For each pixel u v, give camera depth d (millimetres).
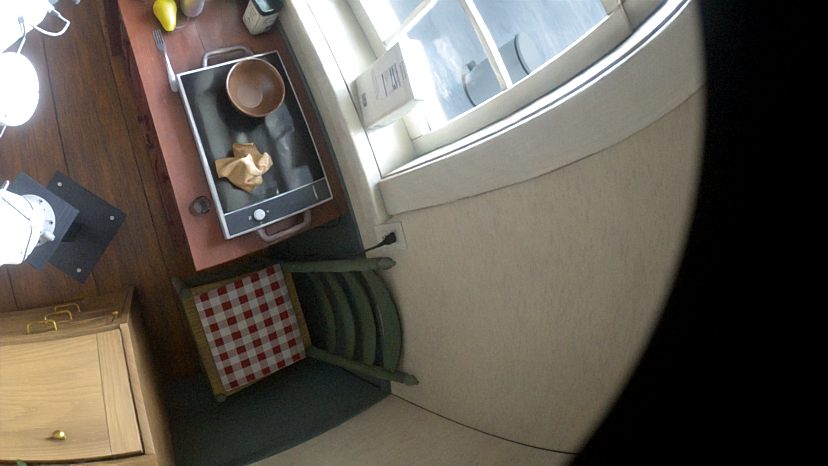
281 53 1032
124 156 1753
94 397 611
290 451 585
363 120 762
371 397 664
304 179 853
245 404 955
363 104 762
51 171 1724
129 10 1083
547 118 262
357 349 845
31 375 679
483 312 374
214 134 899
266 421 792
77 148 1767
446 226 506
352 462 427
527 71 1301
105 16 1593
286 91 939
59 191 1677
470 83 1815
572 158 215
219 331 1051
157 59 1023
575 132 211
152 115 965
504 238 353
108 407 582
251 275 1125
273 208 830
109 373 673
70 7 2061
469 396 337
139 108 1575
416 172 572
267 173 861
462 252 456
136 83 1420
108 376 665
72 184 1690
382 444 435
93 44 1972
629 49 111
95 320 934
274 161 872
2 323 1091
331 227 911
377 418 553
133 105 1846
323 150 925
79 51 1957
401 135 749
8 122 478
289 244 1338
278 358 1002
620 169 129
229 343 1033
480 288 395
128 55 1531
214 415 939
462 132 564
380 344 711
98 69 1918
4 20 463
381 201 694
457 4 2133
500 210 369
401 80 612
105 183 1705
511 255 332
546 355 181
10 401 601
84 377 668
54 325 892
